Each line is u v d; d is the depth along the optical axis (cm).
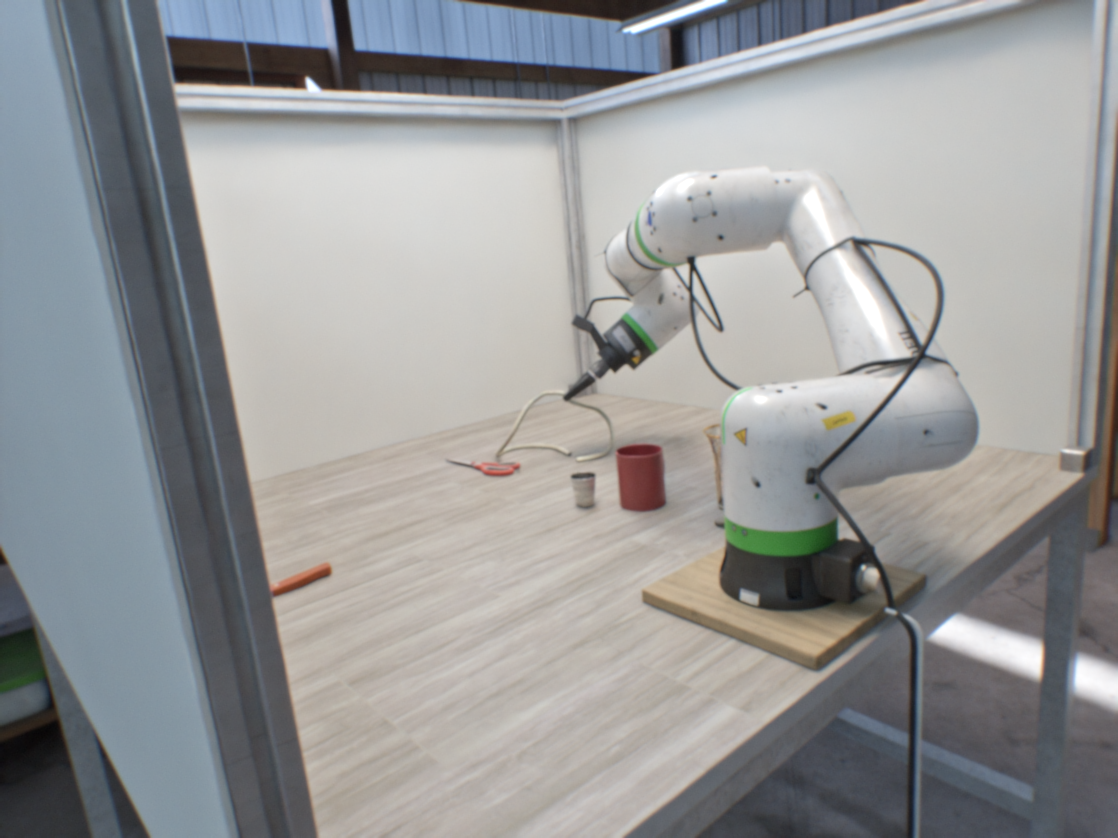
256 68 535.9
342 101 170.2
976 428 92.6
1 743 242.7
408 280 189.4
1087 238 126.8
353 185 177.4
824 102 158.8
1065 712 144.5
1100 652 237.5
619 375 221.3
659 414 197.8
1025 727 207.6
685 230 112.6
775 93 166.5
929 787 189.6
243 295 164.5
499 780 70.2
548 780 69.7
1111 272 127.5
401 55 602.1
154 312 35.8
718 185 112.5
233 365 164.8
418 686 86.3
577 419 200.4
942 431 90.7
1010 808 156.6
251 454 169.6
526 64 676.4
